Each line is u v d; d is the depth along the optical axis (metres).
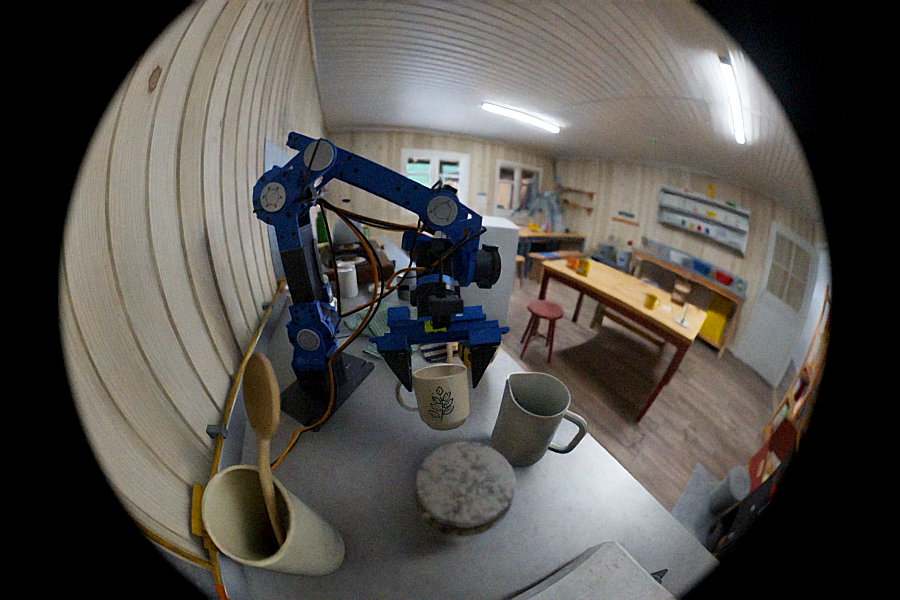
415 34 0.835
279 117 0.615
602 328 2.363
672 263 2.229
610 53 0.648
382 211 3.603
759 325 1.076
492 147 3.835
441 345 0.593
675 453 0.812
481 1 0.506
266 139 0.521
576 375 1.696
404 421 0.381
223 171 0.308
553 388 0.317
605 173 3.429
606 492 0.221
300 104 0.895
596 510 0.198
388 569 0.142
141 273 0.112
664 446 0.901
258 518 0.132
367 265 0.938
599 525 0.173
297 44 0.505
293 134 0.228
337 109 2.040
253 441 0.275
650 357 1.804
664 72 0.530
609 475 0.248
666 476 0.696
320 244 1.442
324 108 1.917
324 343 0.363
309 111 1.197
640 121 1.404
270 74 0.390
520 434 0.272
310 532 0.114
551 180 4.625
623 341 2.103
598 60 0.778
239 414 0.287
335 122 2.491
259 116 0.431
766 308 0.960
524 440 0.271
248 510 0.124
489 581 0.129
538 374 0.325
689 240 2.233
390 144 3.200
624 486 0.220
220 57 0.127
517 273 3.760
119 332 0.066
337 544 0.147
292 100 0.725
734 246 1.396
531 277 3.697
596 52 0.701
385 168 0.275
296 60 0.582
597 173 3.587
